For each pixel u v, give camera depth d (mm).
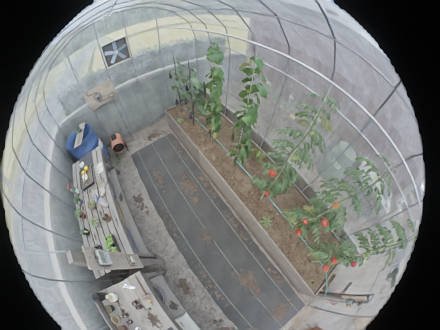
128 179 2447
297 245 1652
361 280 1508
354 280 1548
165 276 1754
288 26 1718
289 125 2738
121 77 2110
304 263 1532
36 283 1025
